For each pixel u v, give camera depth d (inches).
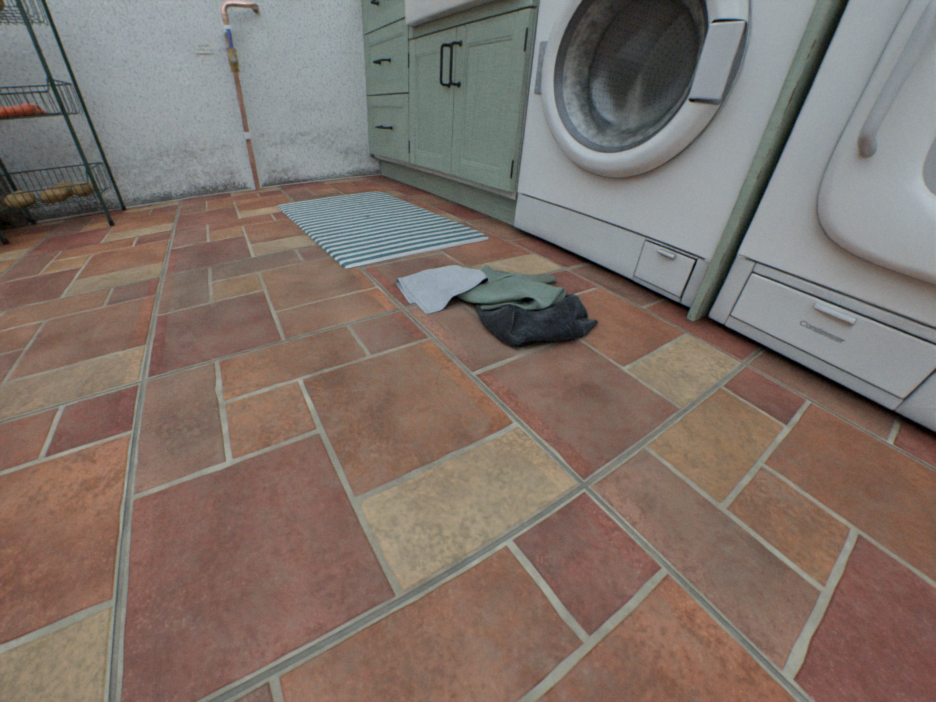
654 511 13.92
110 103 46.83
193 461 15.11
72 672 8.57
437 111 48.40
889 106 13.38
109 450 15.19
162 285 29.88
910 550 12.01
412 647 9.99
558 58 29.22
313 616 10.54
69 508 12.67
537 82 32.27
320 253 36.15
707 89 20.33
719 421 18.22
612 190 30.79
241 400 18.51
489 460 16.09
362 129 69.22
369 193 58.75
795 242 20.37
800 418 18.46
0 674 8.27
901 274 16.10
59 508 12.62
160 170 54.92
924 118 13.32
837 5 15.50
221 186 61.34
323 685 9.04
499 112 38.60
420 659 9.73
